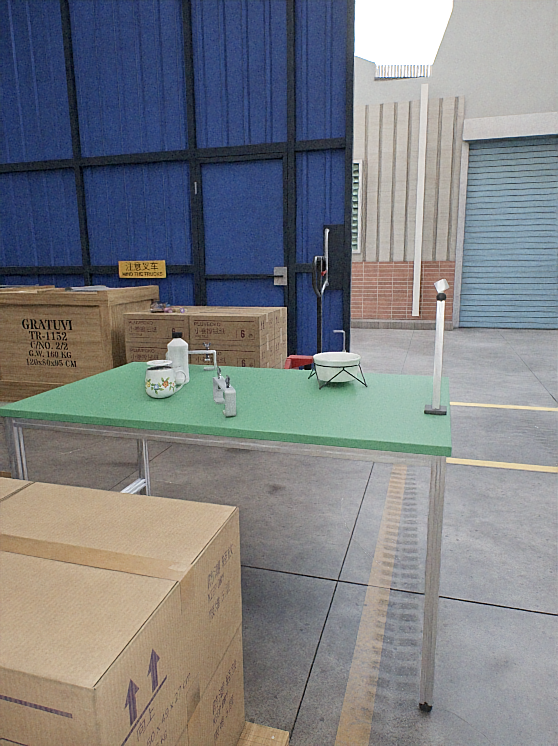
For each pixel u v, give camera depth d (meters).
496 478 2.849
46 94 5.033
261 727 1.188
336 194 4.470
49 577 0.850
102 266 5.187
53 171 5.178
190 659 0.886
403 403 1.593
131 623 0.740
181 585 0.839
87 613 0.763
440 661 1.567
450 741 1.308
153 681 0.764
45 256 5.400
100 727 0.642
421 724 1.357
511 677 1.504
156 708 0.777
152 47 4.657
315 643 1.647
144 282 5.144
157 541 0.954
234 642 1.099
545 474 2.893
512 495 2.645
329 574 2.005
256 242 4.731
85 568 0.874
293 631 1.701
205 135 4.666
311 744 1.305
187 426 1.420
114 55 4.769
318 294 3.810
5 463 3.158
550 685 1.474
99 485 2.830
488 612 1.779
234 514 1.061
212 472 2.982
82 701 0.636
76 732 0.650
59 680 0.642
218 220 4.789
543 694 1.444
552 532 2.287
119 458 3.213
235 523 1.068
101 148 4.987
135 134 4.864
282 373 2.033
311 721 1.370
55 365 4.344
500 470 2.955
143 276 5.079
